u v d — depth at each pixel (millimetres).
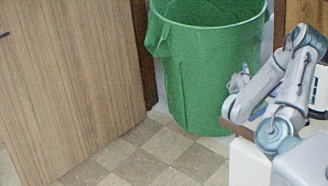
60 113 2556
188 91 2654
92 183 2765
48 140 2603
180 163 2771
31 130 2486
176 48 2448
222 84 2547
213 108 2682
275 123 1099
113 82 2689
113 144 2941
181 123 2913
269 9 3084
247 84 1380
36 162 2630
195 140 2871
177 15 2771
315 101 1556
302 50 1143
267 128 1107
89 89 2599
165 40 2447
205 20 2848
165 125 2986
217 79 2521
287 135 1079
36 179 2698
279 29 1869
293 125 1123
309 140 1021
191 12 2798
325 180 945
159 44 2438
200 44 2347
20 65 2221
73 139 2724
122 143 2936
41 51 2256
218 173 2685
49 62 2324
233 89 1546
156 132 2957
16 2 2011
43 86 2382
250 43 2411
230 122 1637
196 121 2801
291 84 1124
